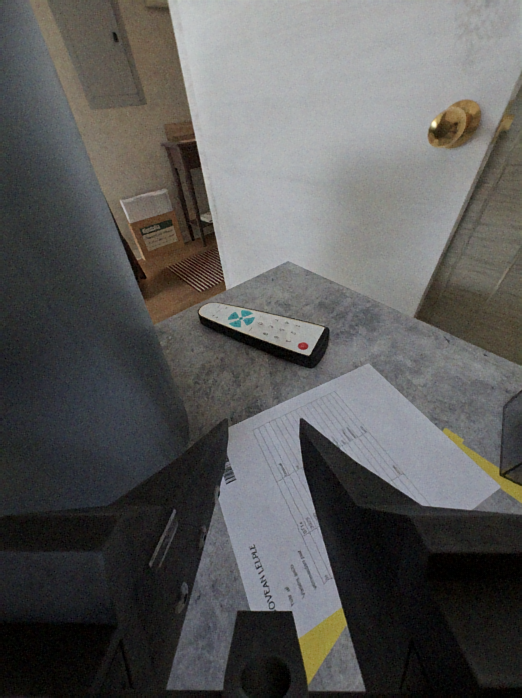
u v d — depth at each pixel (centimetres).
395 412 25.1
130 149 192.9
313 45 53.2
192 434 25.2
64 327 9.4
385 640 5.3
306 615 15.7
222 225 112.7
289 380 29.1
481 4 36.0
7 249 7.3
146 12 164.3
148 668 5.4
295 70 58.2
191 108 95.8
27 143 7.7
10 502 9.6
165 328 37.9
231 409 26.9
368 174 58.1
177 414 21.5
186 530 7.2
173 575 6.5
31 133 7.8
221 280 191.7
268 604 16.2
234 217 103.3
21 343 8.1
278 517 19.6
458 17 38.0
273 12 55.5
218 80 75.1
